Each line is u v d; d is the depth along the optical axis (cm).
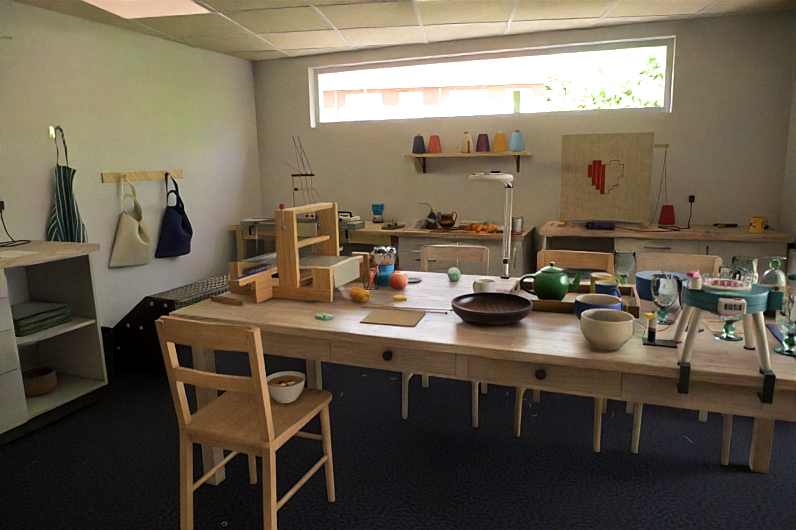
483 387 305.6
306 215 468.2
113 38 367.6
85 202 354.8
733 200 387.0
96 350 303.8
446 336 174.9
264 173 527.9
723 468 227.6
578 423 270.2
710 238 348.4
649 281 210.1
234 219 498.2
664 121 394.2
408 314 199.2
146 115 397.8
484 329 181.2
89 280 295.6
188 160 440.1
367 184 490.0
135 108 388.2
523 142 433.6
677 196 400.0
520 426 268.7
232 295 234.4
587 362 153.6
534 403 293.5
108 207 371.6
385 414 284.5
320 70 496.5
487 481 223.3
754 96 371.0
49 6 315.9
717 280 152.8
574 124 417.2
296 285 224.5
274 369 349.2
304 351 196.3
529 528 194.1
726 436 227.3
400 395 307.2
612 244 417.5
